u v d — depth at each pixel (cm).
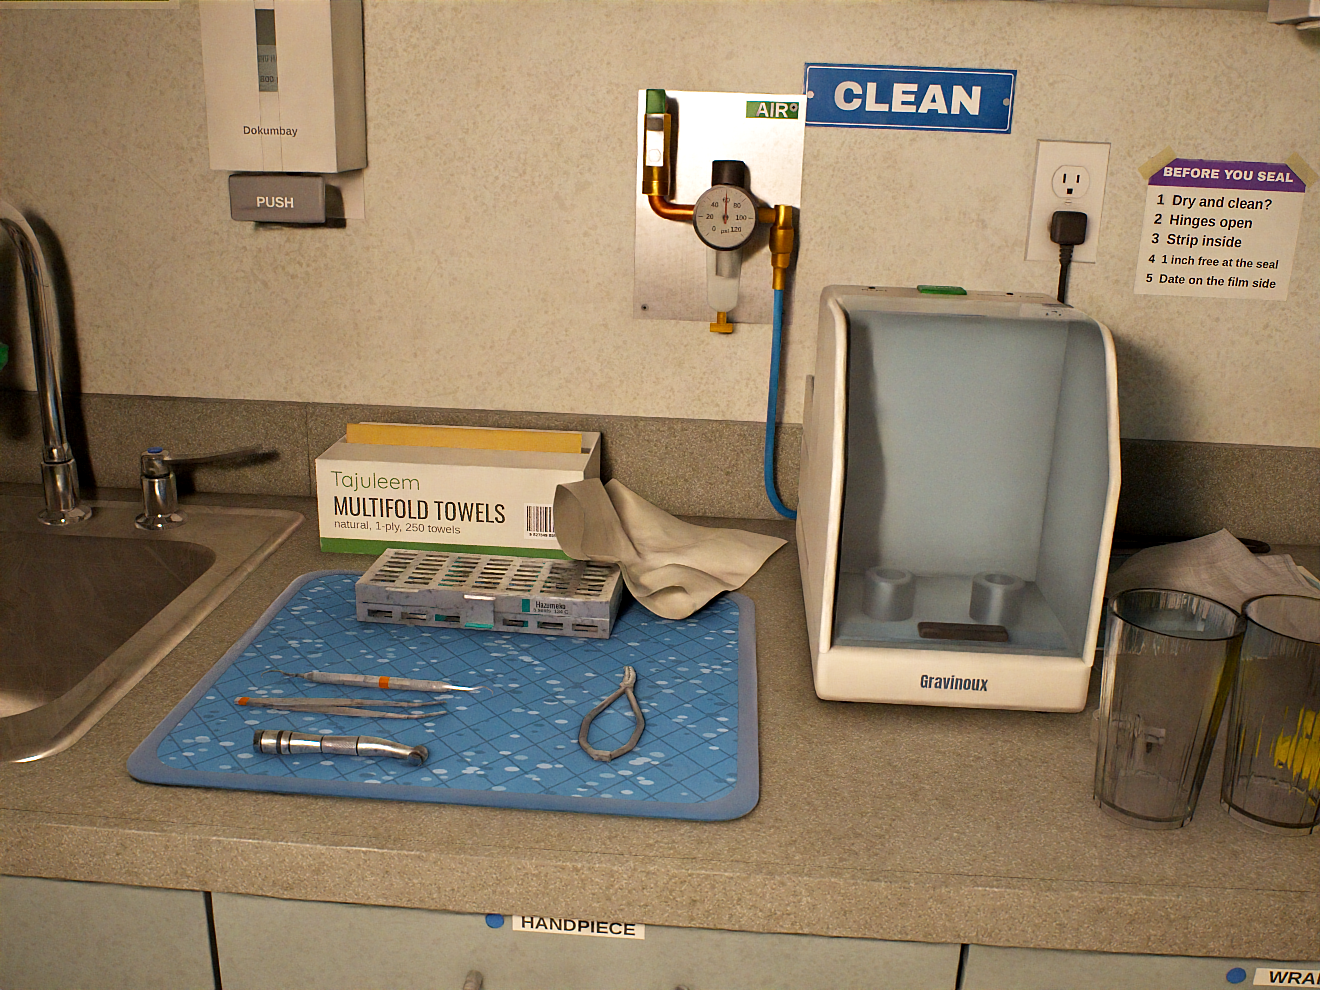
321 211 111.0
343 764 76.1
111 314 125.4
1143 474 121.2
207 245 122.6
